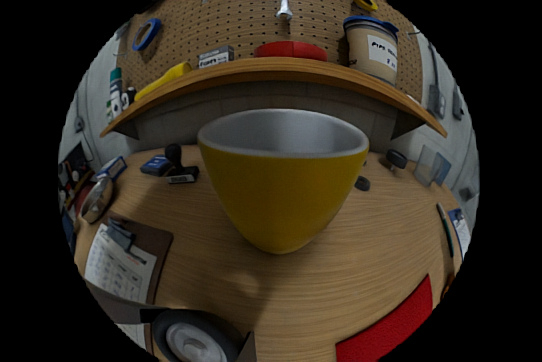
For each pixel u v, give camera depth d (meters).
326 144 0.089
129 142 0.340
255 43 0.161
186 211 0.143
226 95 0.254
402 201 0.140
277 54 0.102
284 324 0.054
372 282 0.067
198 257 0.099
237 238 0.119
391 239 0.097
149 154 0.312
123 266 0.056
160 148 0.341
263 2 0.082
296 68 0.107
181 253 0.099
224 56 0.130
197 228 0.125
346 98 0.228
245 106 0.270
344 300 0.062
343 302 0.061
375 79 0.091
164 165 0.211
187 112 0.280
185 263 0.091
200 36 0.136
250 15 0.110
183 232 0.119
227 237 0.120
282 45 0.092
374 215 0.130
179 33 0.114
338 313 0.054
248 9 0.097
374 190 0.167
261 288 0.081
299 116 0.095
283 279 0.087
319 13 0.089
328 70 0.102
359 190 0.170
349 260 0.092
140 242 0.092
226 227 0.129
